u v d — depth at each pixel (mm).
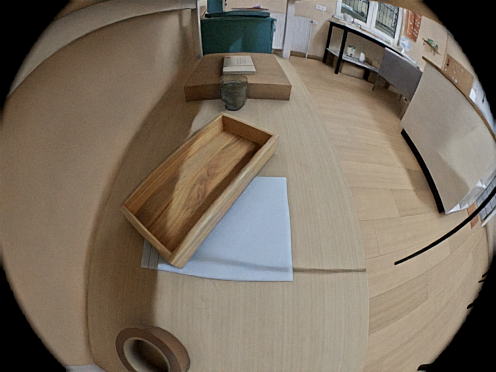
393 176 900
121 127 422
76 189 261
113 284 230
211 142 404
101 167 353
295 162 391
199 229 250
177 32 617
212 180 346
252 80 501
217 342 197
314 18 1541
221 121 409
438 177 740
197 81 502
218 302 237
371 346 383
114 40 254
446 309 294
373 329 436
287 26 673
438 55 913
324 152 413
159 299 230
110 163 391
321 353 177
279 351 188
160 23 438
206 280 256
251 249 286
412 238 661
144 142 427
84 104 246
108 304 204
